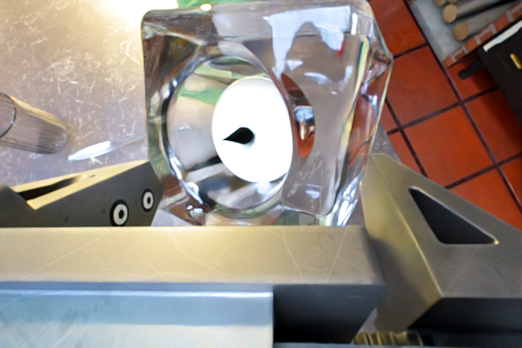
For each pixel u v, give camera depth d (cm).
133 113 41.3
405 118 126.4
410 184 6.9
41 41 42.8
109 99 41.6
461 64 131.1
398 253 6.3
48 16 43.4
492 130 126.4
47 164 39.9
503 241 5.4
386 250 7.0
